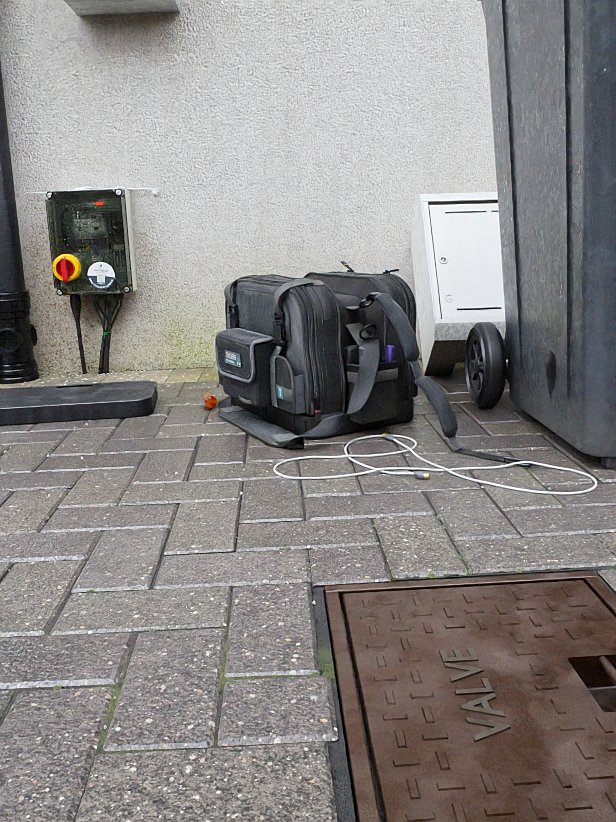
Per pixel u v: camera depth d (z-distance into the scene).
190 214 2.289
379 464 1.373
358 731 0.650
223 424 1.693
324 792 0.580
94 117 2.210
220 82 2.199
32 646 0.801
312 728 0.657
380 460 1.396
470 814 0.554
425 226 2.055
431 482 1.273
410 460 1.393
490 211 2.076
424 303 2.093
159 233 2.297
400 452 1.435
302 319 1.489
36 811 0.567
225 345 1.648
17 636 0.826
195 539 1.069
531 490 1.205
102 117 2.211
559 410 1.403
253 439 1.571
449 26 2.193
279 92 2.217
